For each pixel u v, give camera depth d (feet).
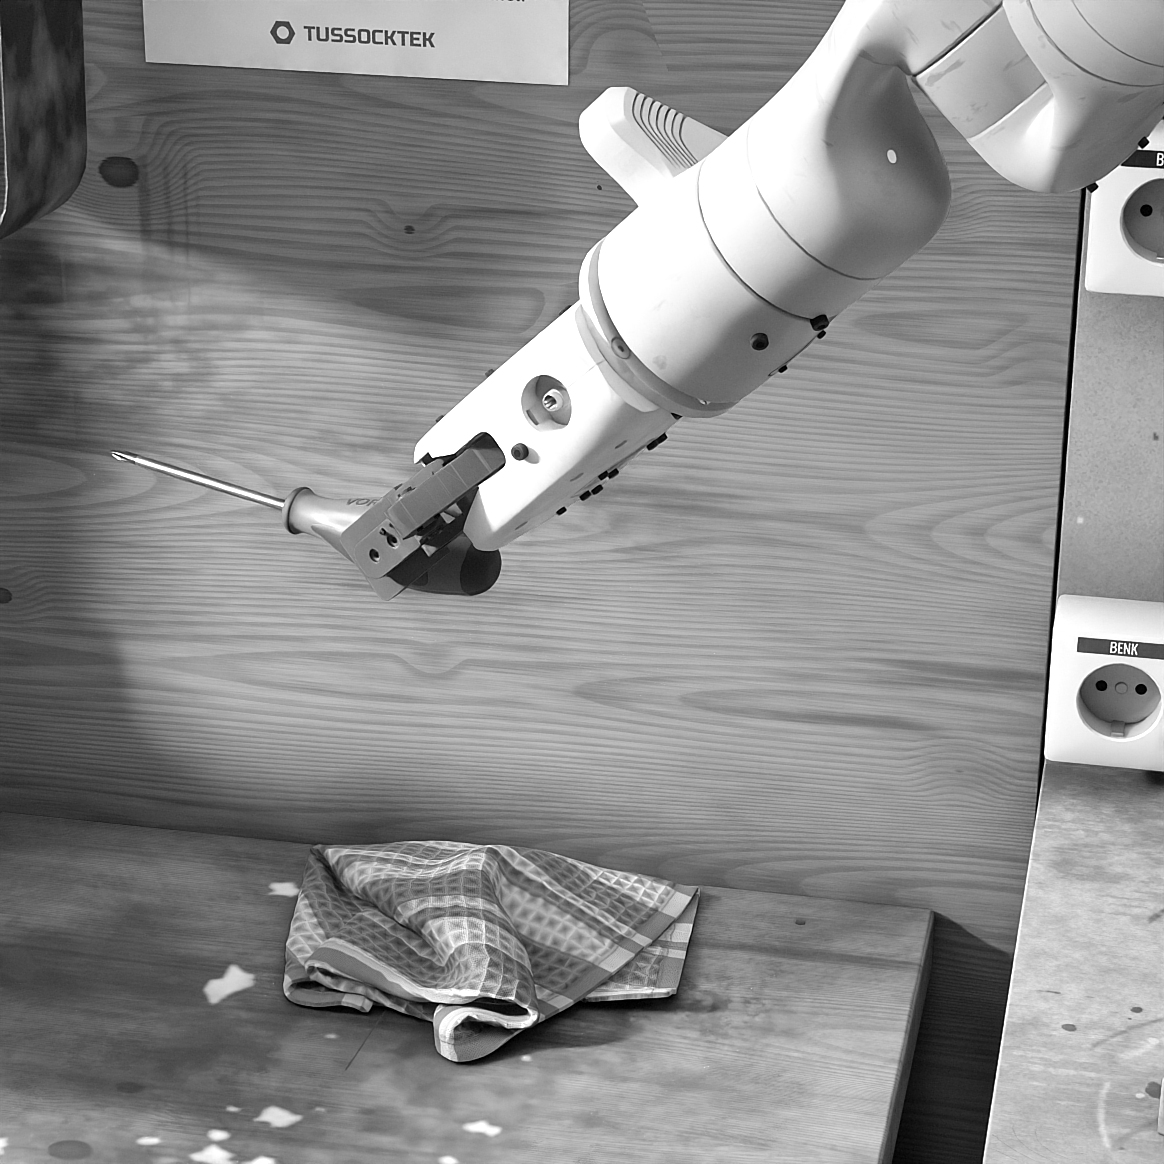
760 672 4.980
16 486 5.134
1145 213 4.488
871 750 4.992
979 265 4.638
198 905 5.074
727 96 4.617
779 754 5.030
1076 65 2.783
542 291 4.802
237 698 5.204
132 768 5.303
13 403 5.074
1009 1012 4.202
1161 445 4.688
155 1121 4.469
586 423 3.404
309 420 4.973
